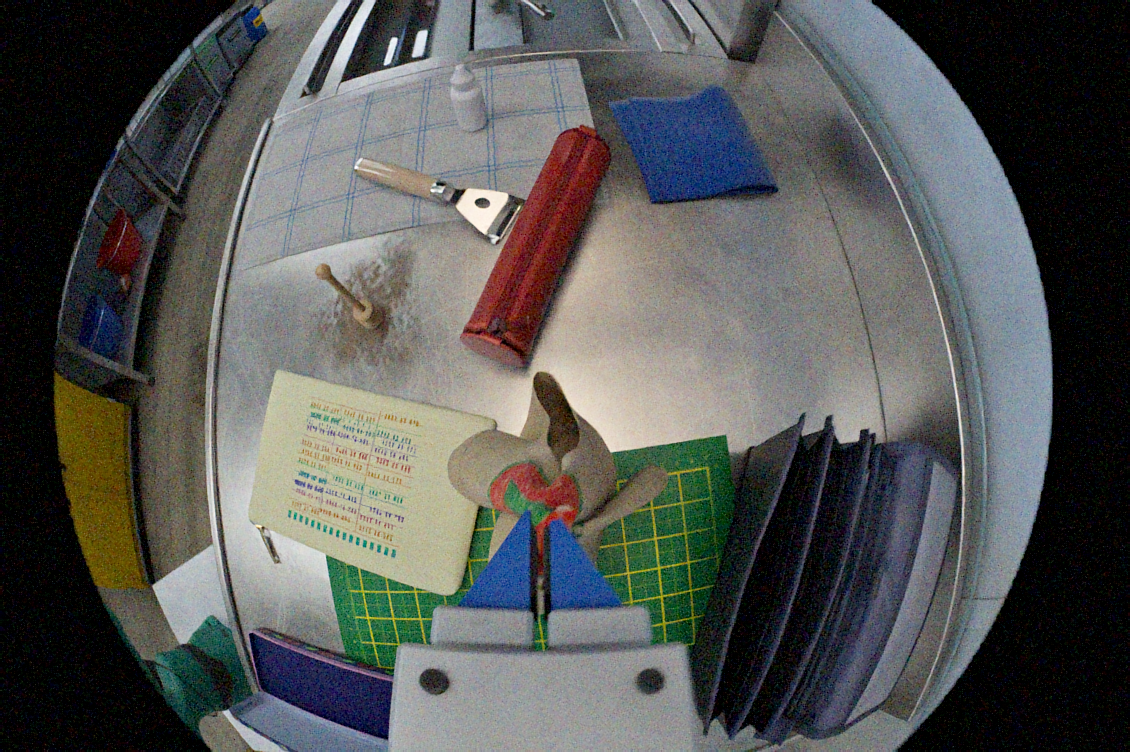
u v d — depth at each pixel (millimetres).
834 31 276
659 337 391
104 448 1002
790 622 235
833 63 317
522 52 472
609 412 380
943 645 208
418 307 402
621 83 453
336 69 484
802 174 425
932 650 221
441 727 69
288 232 425
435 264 410
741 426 375
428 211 421
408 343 396
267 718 272
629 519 360
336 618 349
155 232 1280
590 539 218
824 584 223
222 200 1505
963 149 173
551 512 136
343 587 353
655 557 353
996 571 167
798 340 388
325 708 316
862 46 244
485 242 413
